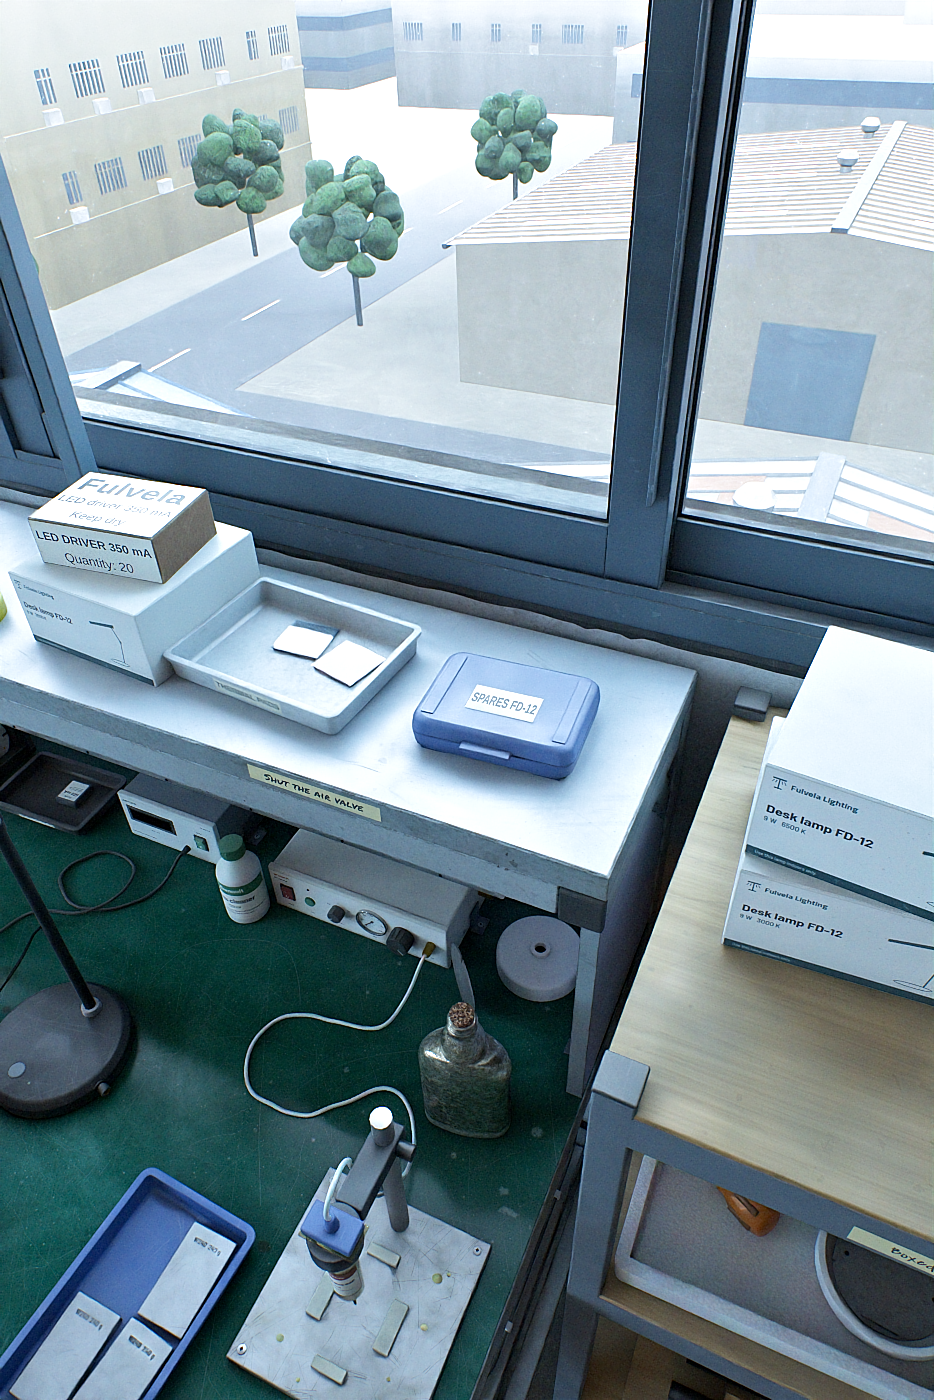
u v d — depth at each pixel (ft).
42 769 4.378
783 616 2.892
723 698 3.075
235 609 3.192
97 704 2.928
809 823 1.969
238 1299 2.695
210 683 2.938
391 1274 2.705
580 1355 3.038
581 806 2.549
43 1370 2.541
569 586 3.070
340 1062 3.241
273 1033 3.331
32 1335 2.591
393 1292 2.670
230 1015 3.390
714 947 2.254
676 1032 2.087
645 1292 2.655
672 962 2.225
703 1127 1.925
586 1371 3.219
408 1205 2.849
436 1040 2.789
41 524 2.937
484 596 3.238
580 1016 2.815
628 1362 3.439
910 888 1.935
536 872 2.470
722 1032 2.085
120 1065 3.216
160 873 3.900
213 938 3.646
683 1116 1.943
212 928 3.682
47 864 3.951
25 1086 3.112
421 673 3.009
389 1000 3.421
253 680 2.986
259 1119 3.095
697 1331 2.579
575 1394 3.327
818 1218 1.879
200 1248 2.764
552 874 2.447
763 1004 2.135
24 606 3.089
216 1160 2.996
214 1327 2.643
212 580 3.065
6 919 3.739
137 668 2.969
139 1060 3.265
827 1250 2.675
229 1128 3.074
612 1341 3.490
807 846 2.010
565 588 3.082
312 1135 3.050
